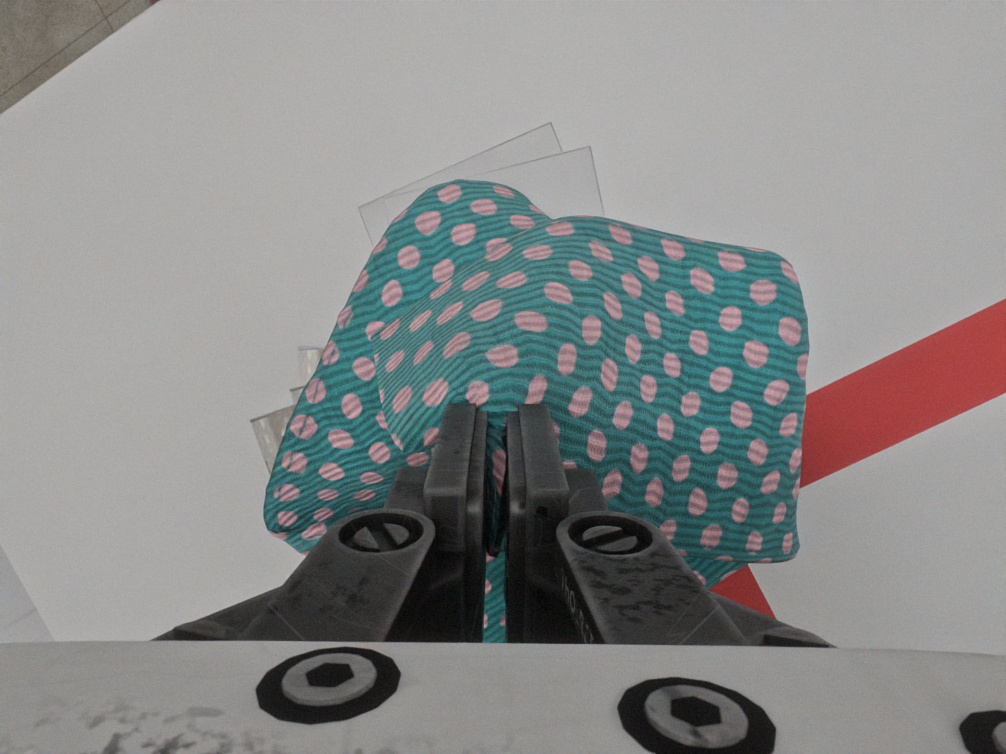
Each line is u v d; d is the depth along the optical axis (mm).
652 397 158
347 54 220
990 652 211
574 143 213
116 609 249
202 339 235
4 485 250
